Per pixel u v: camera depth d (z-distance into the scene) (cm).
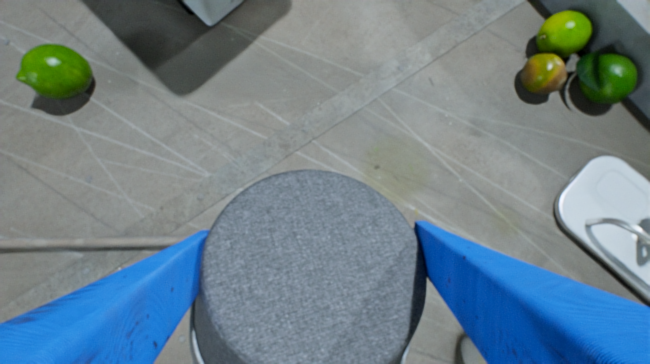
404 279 10.4
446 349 40.6
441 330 41.0
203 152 44.7
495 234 43.3
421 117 46.2
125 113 45.5
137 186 43.6
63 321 5.6
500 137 45.8
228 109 45.9
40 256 41.8
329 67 47.3
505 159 45.3
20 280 41.2
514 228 43.5
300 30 48.3
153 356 7.5
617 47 44.9
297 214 11.1
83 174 43.8
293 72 47.1
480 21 49.1
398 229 11.3
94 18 48.1
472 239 43.1
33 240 40.4
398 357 9.7
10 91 45.7
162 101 45.9
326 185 11.9
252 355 8.8
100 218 42.8
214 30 48.1
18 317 5.8
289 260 10.3
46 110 45.3
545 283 6.3
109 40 47.5
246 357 8.8
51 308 6.1
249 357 8.8
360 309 9.7
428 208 43.8
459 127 46.0
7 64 46.5
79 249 42.0
